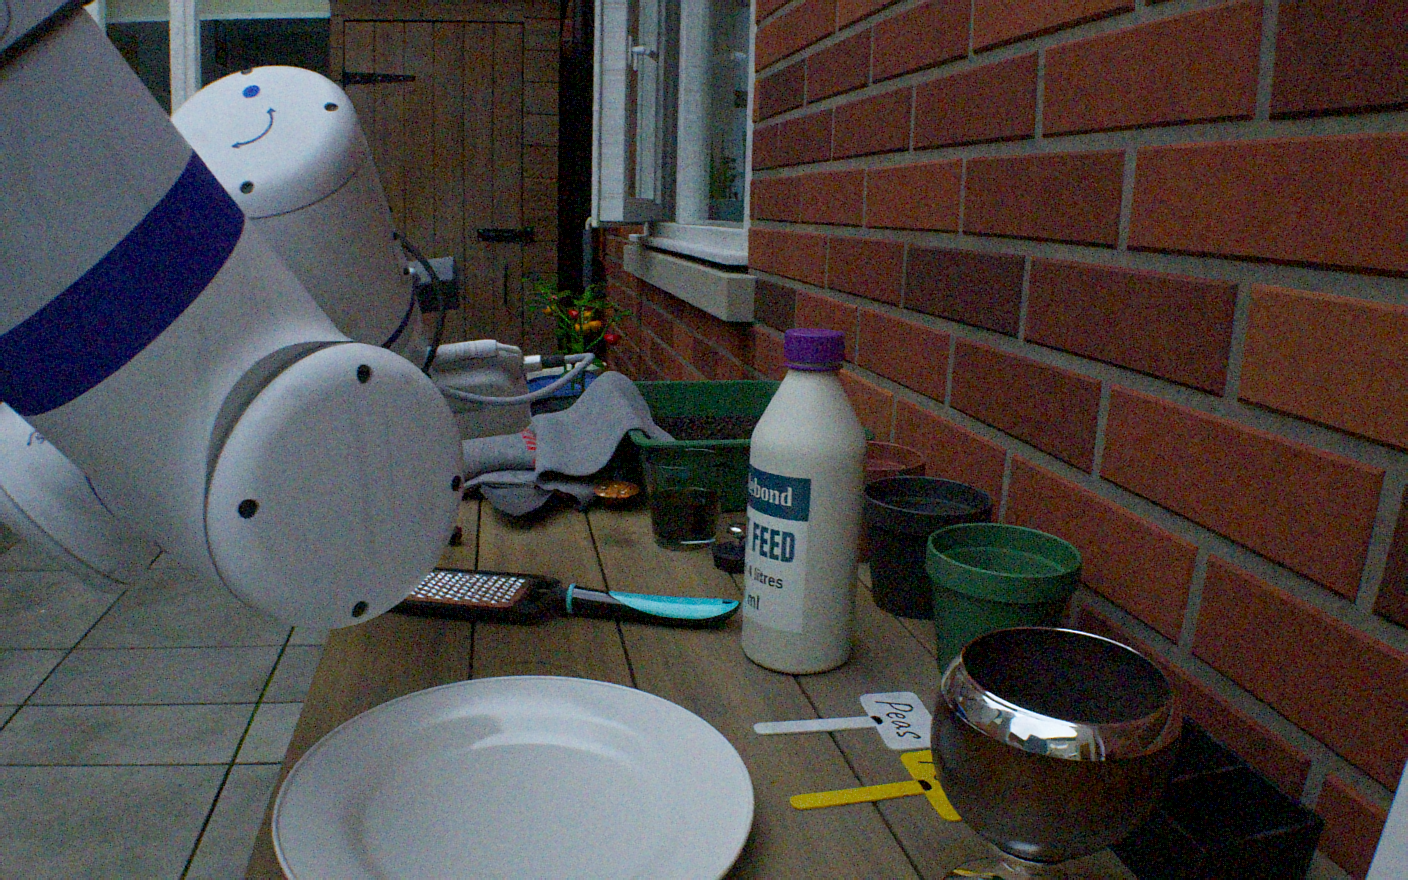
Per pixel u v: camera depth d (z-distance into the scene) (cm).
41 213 21.5
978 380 75.0
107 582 38.1
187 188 25.2
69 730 191.0
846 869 39.9
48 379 23.8
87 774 175.7
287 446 27.5
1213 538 48.8
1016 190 67.7
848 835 42.3
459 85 313.1
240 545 27.0
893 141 89.2
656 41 230.6
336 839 37.9
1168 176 50.9
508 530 82.8
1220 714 47.6
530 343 341.3
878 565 67.1
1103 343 58.2
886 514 64.5
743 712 53.4
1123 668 36.5
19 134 20.6
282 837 37.0
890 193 90.8
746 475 87.9
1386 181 36.2
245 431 26.7
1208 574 48.9
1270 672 44.0
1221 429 47.7
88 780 173.8
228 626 249.5
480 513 92.5
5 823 156.9
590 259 340.9
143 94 24.5
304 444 28.0
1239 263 46.1
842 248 104.6
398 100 310.2
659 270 201.0
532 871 38.4
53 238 21.9
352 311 46.5
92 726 193.7
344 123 40.4
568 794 44.1
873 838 42.1
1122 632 56.8
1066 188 61.3
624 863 39.2
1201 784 39.9
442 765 45.9
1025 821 31.0
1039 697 39.0
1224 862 34.9
